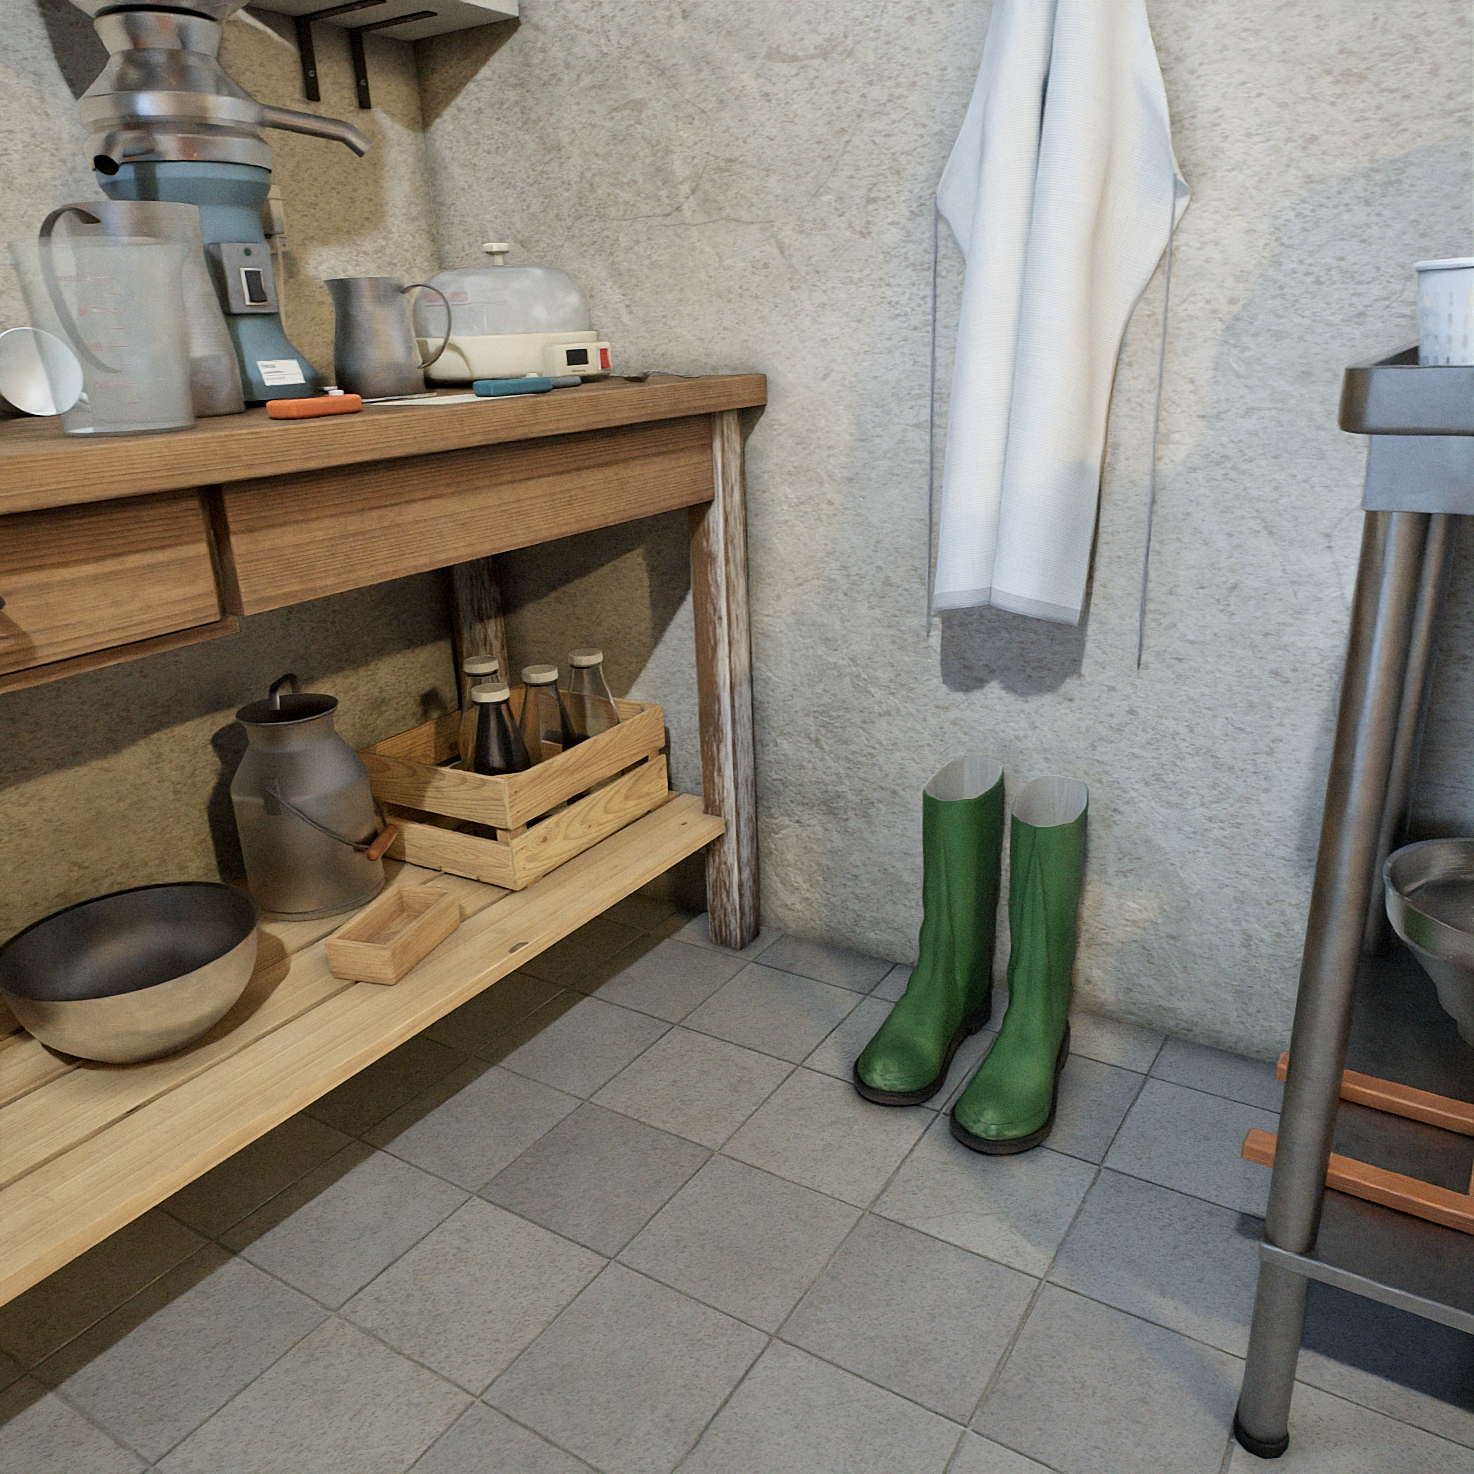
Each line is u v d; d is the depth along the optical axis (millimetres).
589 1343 1153
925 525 1566
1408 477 735
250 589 1040
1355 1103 1111
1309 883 1441
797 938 1894
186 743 1631
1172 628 1436
